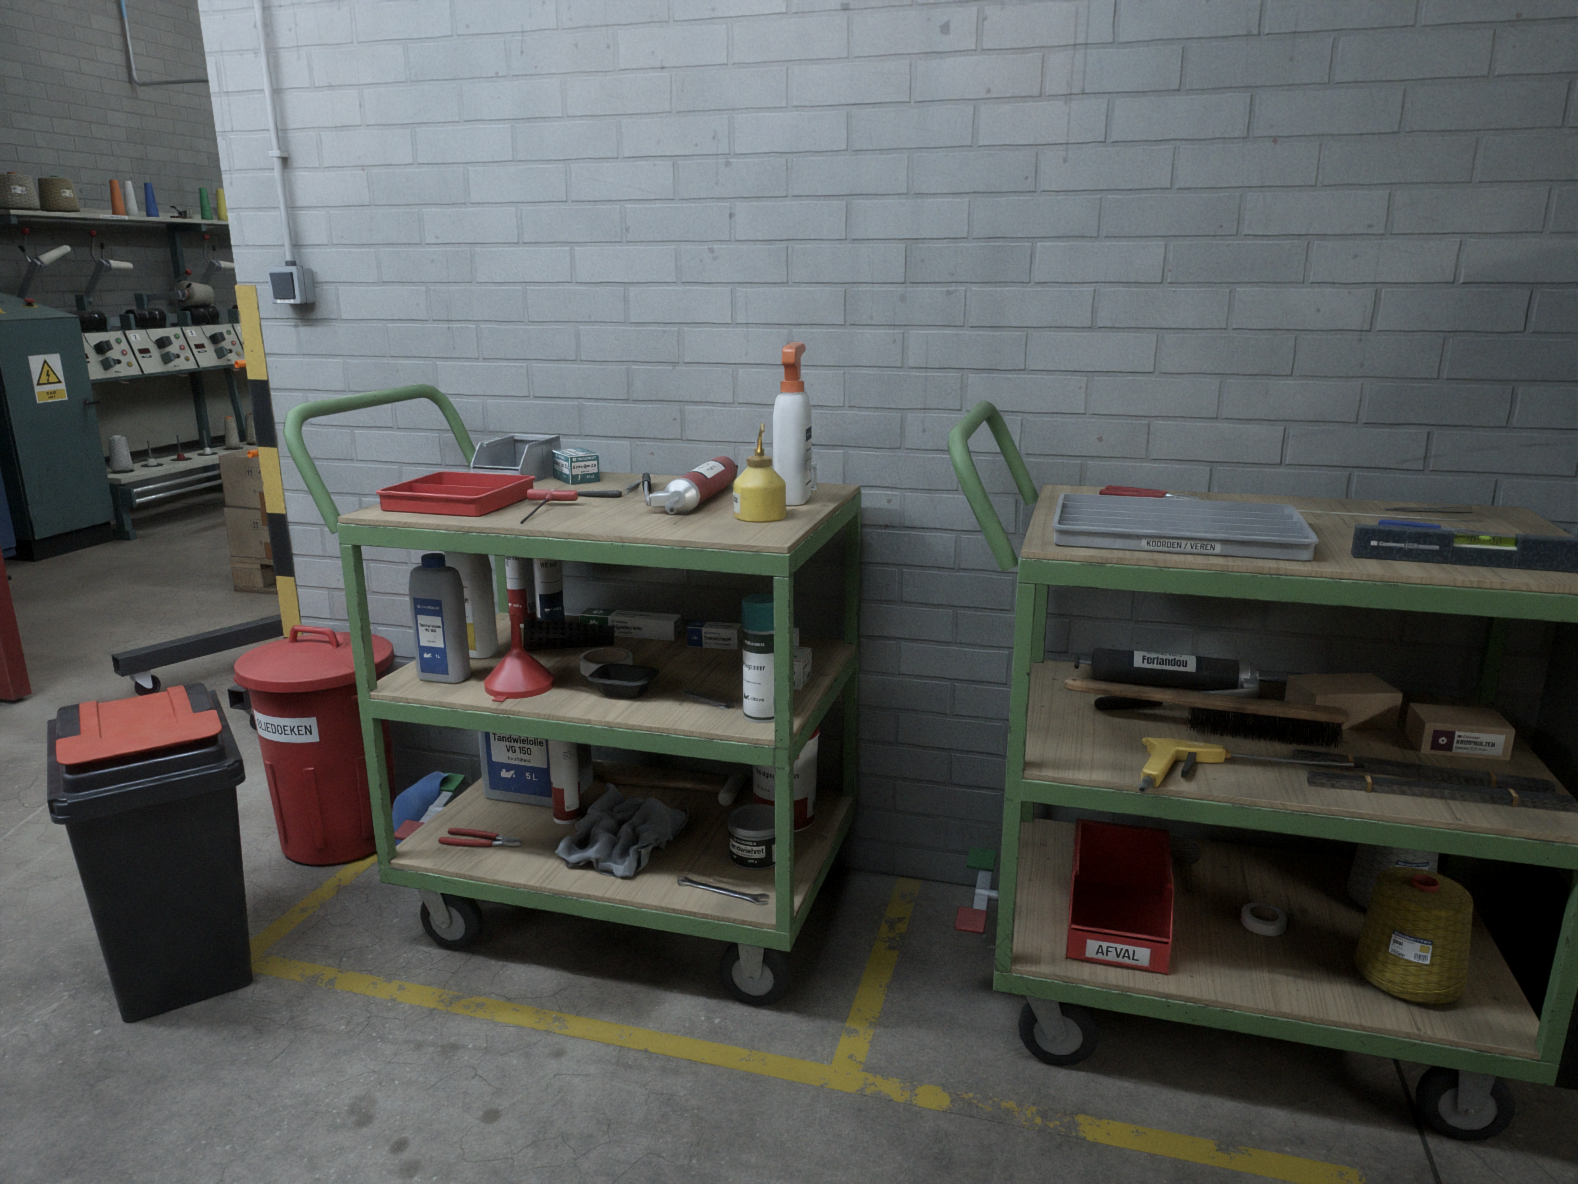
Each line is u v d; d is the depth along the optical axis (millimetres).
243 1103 1693
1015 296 1933
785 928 1792
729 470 1998
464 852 2022
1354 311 1794
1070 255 1890
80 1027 1864
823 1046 1813
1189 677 1875
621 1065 1771
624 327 2150
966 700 2166
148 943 1845
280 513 2498
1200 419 1904
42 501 4813
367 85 2161
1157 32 1763
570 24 2018
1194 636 2009
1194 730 1733
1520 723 1895
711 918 1830
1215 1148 1600
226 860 1872
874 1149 1601
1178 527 1560
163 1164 1578
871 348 2028
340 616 2536
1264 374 1856
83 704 1935
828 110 1935
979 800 2217
